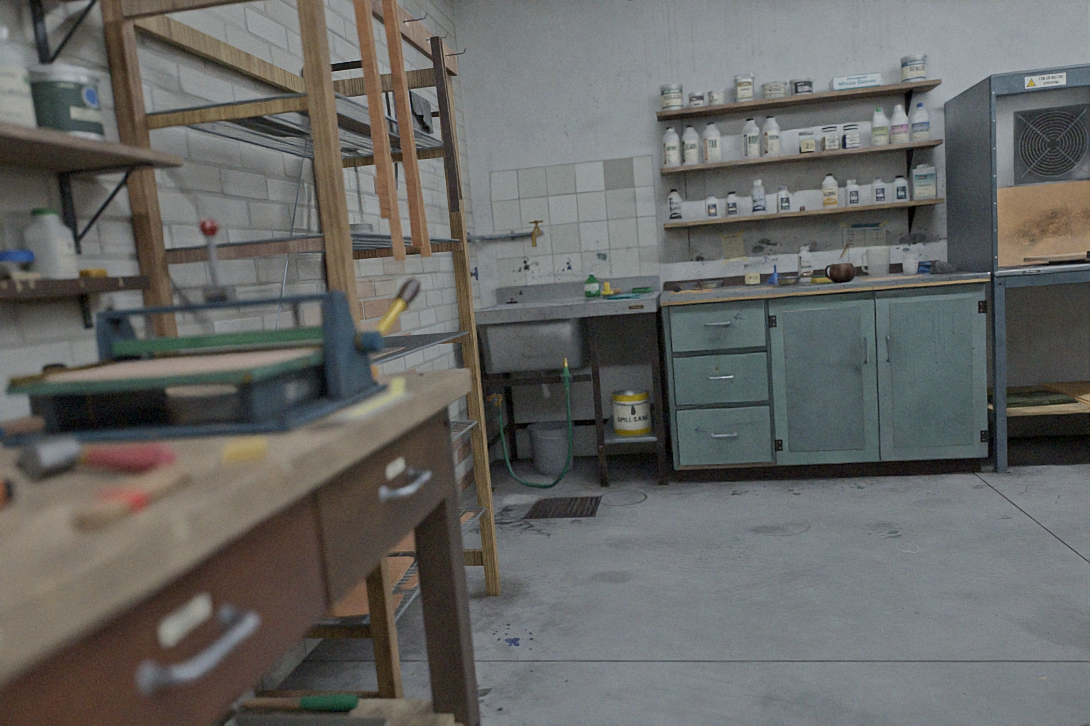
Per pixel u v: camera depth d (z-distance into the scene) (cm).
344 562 99.9
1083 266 327.4
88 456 80.9
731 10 395.4
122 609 61.9
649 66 405.1
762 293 345.6
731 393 355.7
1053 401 347.9
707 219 398.8
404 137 181.4
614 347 427.7
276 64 230.4
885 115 390.8
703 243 412.9
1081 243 372.2
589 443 437.2
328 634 176.5
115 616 61.1
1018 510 296.8
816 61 392.4
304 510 90.8
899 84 372.3
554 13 409.0
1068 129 368.2
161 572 61.9
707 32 398.5
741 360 353.0
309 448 87.3
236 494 72.4
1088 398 349.5
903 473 355.5
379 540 110.9
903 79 377.9
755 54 396.4
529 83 415.8
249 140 206.0
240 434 97.8
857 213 399.0
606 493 362.7
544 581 267.4
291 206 234.4
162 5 159.3
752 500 335.2
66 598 52.6
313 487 86.8
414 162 184.4
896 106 381.1
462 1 415.5
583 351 377.6
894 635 211.2
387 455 115.6
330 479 97.5
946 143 384.0
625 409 375.8
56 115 131.8
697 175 408.7
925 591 235.8
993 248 332.0
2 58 121.8
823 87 393.5
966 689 183.5
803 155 383.3
